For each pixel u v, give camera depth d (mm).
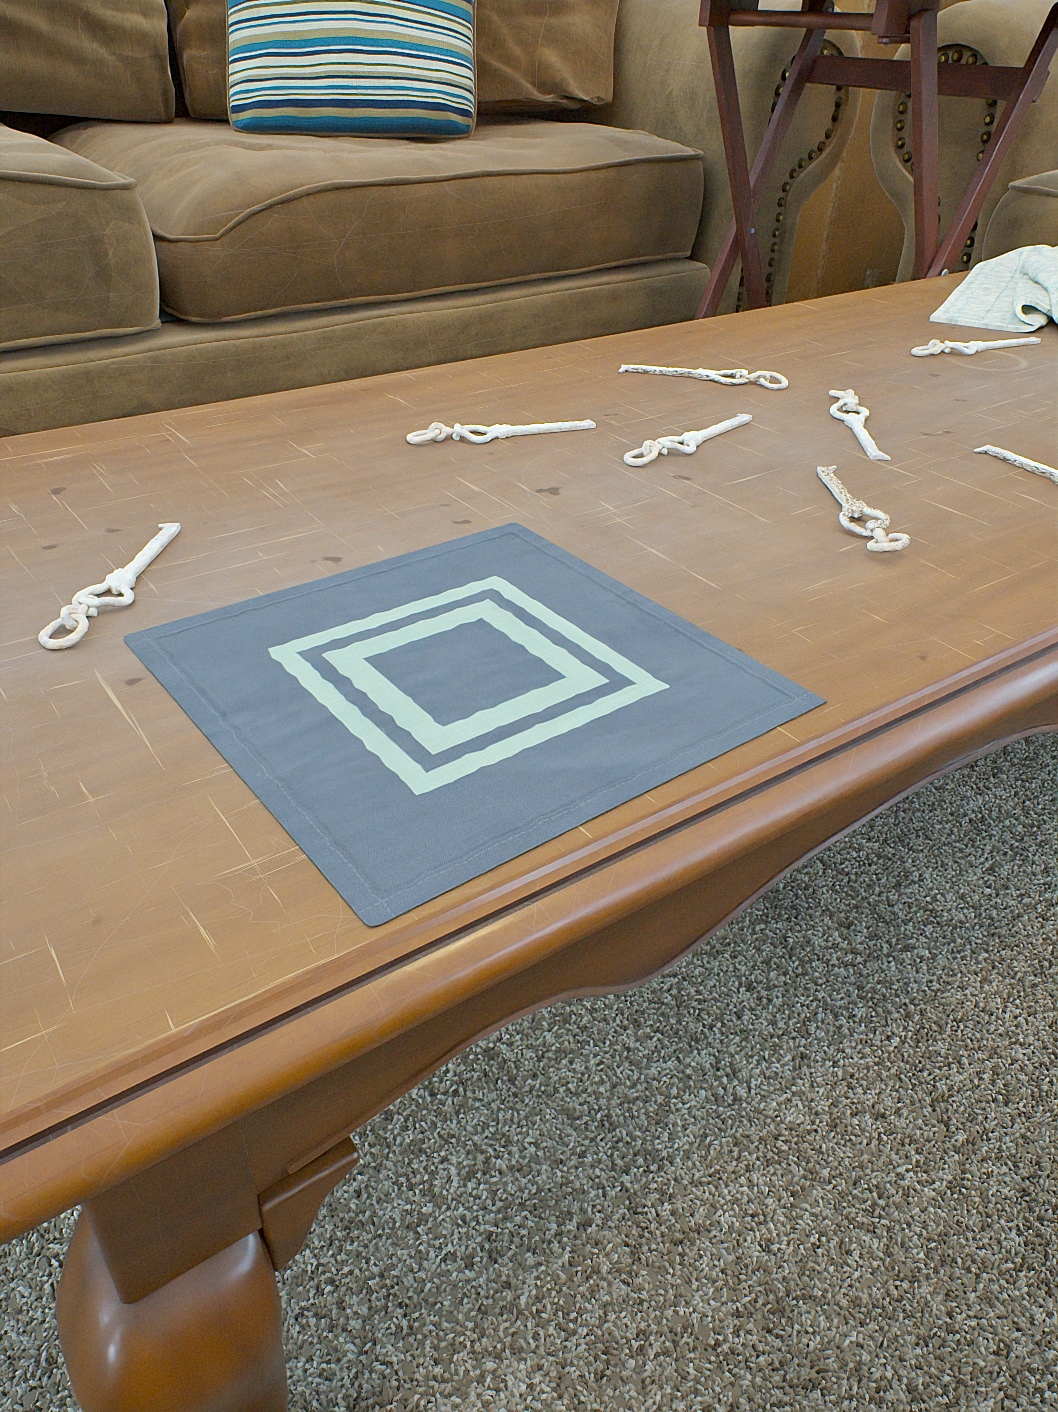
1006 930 863
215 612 488
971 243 1581
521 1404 568
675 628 485
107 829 363
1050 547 569
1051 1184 681
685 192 1617
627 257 1621
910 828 967
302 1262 627
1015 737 567
